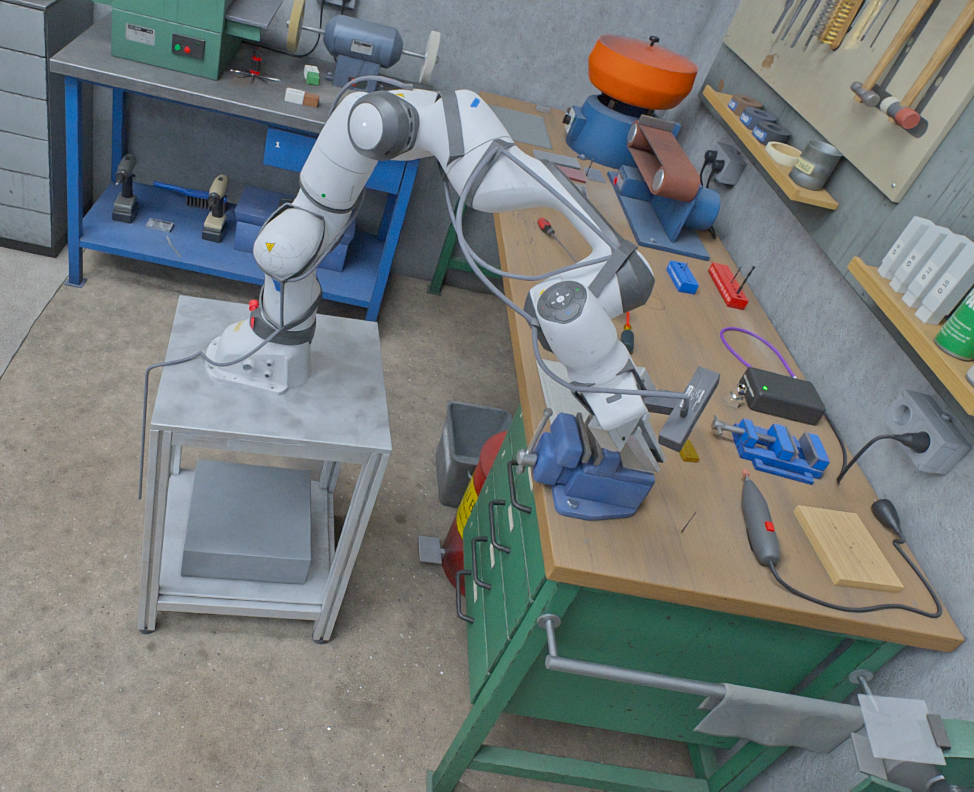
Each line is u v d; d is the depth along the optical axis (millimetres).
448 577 2240
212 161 3208
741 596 1245
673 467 1460
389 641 2045
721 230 2377
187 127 3125
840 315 1763
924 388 1484
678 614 1389
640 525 1321
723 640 1430
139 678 1825
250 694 1853
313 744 1794
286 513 1980
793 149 1976
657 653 1464
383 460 1587
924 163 1546
